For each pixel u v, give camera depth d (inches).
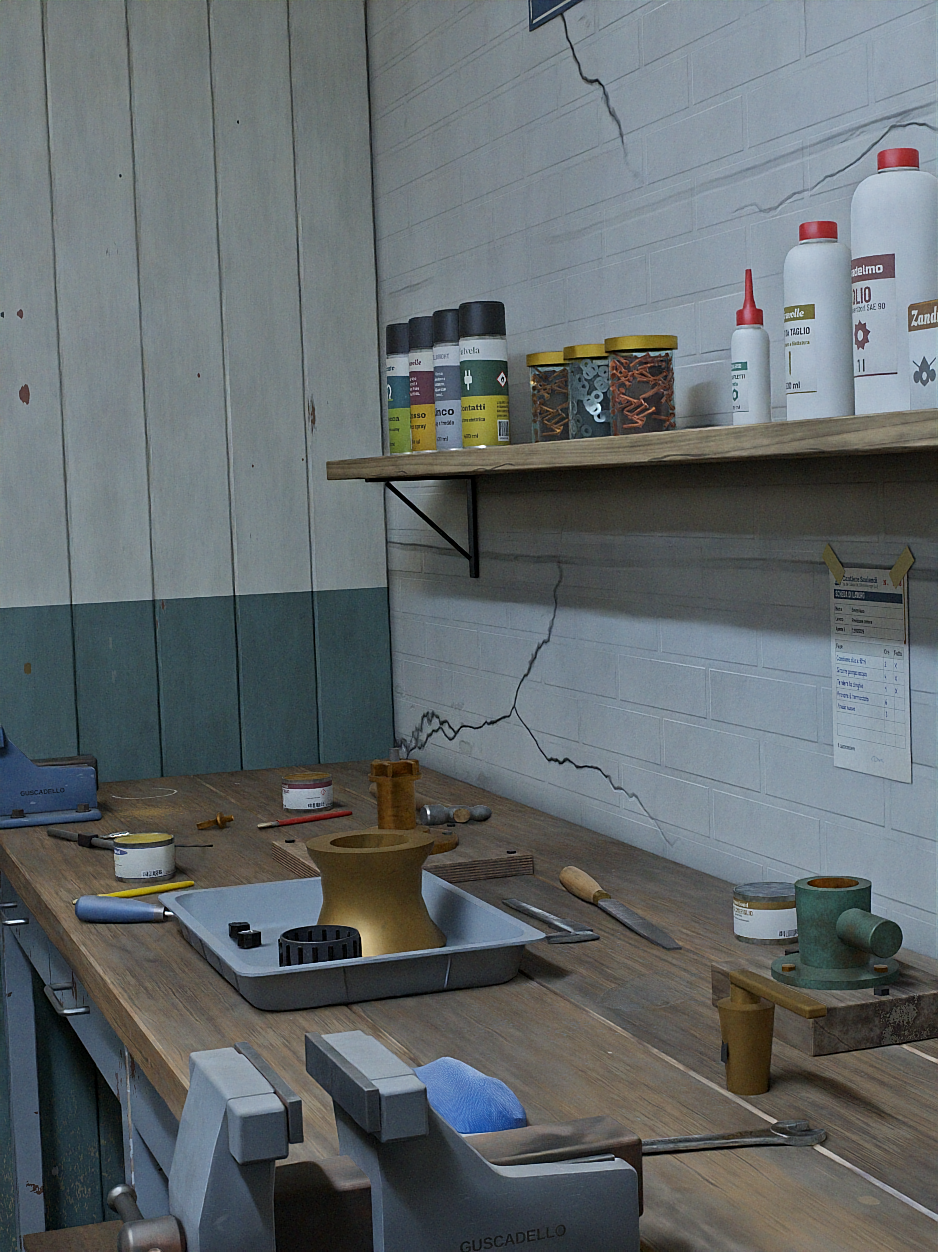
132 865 95.73
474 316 105.54
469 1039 66.71
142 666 132.23
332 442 135.96
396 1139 42.32
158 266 131.18
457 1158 43.67
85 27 128.69
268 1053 65.90
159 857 95.98
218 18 131.67
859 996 64.38
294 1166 44.79
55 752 130.53
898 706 77.10
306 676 136.20
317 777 115.45
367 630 137.55
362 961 71.01
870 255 67.04
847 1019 63.52
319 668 136.53
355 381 136.29
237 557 134.08
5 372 128.11
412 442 114.95
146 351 131.23
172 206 131.28
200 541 133.14
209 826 110.14
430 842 78.31
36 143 128.01
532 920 84.55
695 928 81.92
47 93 128.29
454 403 109.81
